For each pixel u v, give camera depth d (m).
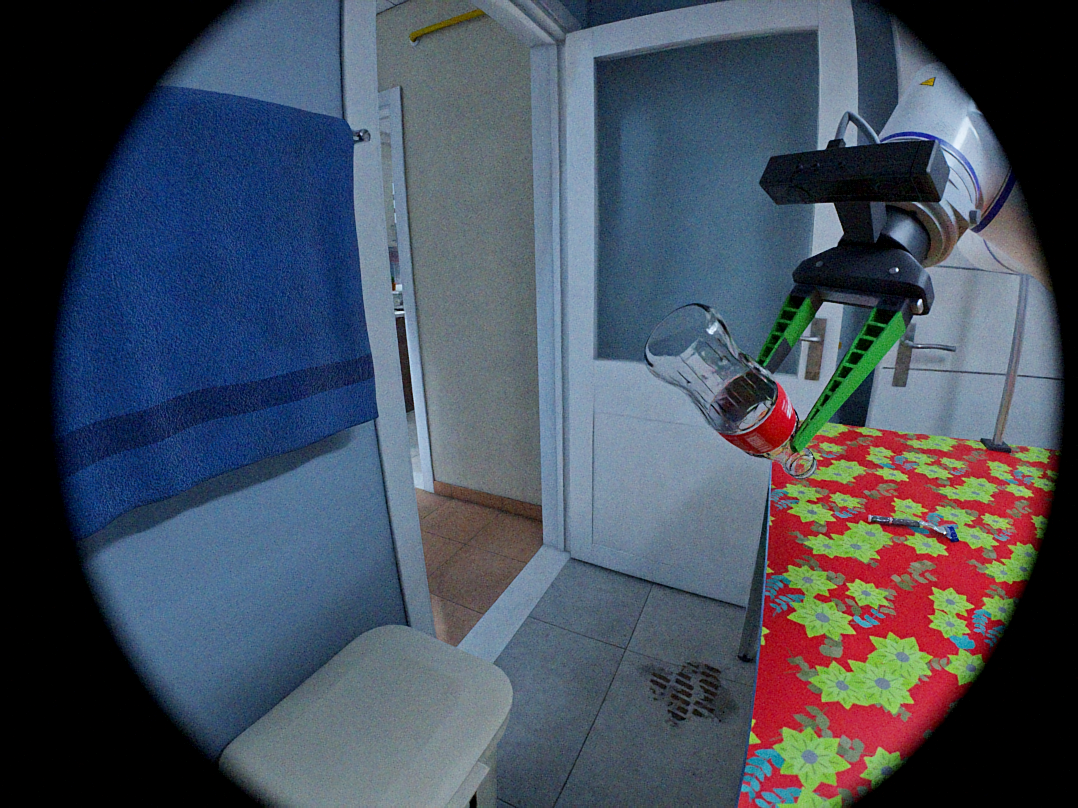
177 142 0.410
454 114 1.854
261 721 0.591
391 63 1.921
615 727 1.159
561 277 1.646
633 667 1.361
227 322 0.498
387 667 0.709
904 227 0.287
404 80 1.915
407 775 0.531
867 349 0.287
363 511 0.850
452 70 1.802
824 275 0.323
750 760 0.335
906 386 1.213
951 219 0.275
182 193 0.428
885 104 1.203
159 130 0.388
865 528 0.660
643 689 1.279
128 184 0.371
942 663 0.396
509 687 0.696
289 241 0.557
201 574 0.570
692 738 1.112
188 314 0.456
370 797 0.494
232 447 0.517
